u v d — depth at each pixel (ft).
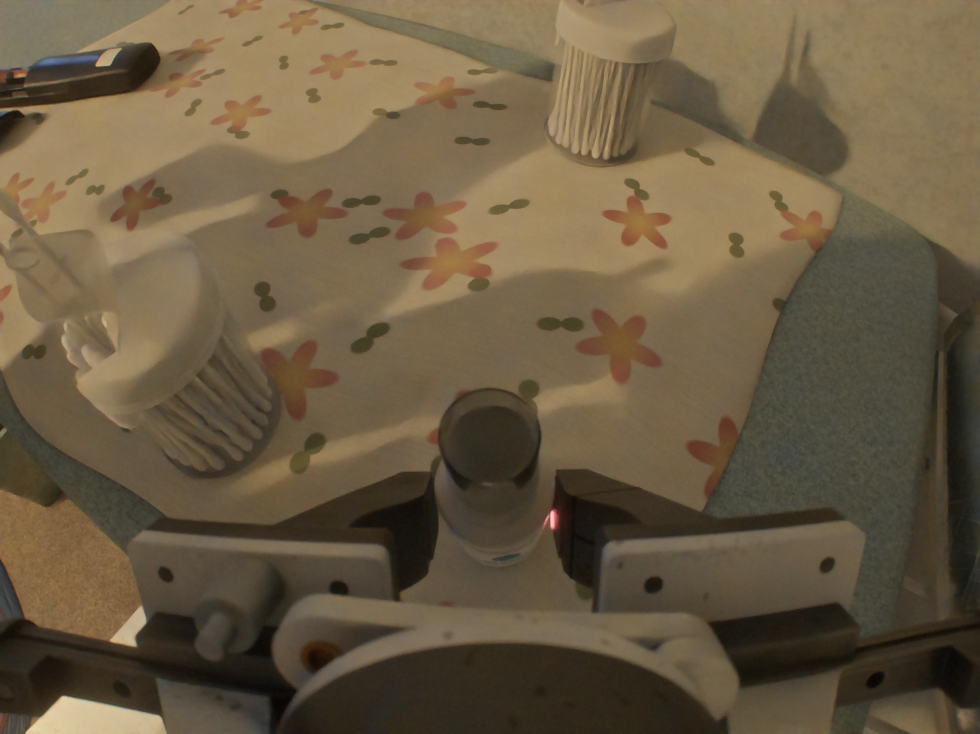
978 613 0.254
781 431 0.764
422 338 0.815
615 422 0.760
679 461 0.733
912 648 0.239
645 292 0.871
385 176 0.979
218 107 1.088
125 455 0.703
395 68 1.155
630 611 0.266
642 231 0.936
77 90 1.097
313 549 0.268
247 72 1.156
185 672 0.247
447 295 0.854
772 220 0.968
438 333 0.820
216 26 1.284
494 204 0.951
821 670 0.238
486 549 0.482
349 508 0.411
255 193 0.953
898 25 0.943
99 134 1.056
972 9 0.856
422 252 0.894
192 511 0.673
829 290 0.900
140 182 0.972
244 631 0.225
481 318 0.836
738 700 0.230
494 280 0.871
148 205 0.940
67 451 0.699
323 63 1.168
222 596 0.224
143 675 0.241
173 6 1.367
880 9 0.940
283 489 0.696
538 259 0.895
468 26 1.534
